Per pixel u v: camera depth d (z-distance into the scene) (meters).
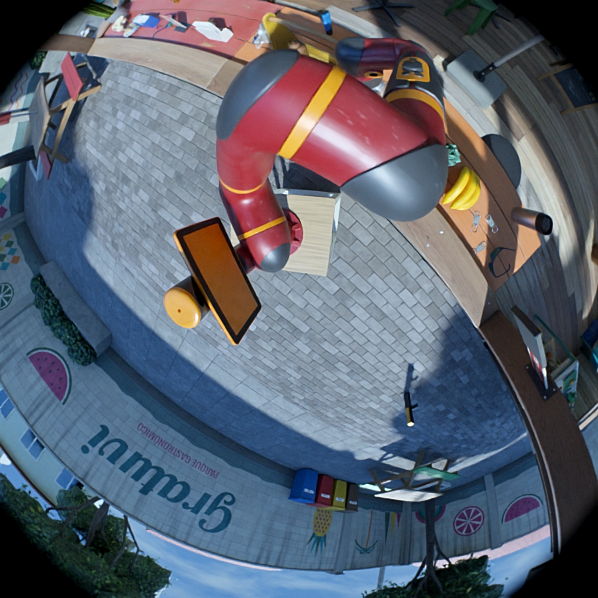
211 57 0.464
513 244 0.635
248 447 4.280
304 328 2.255
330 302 2.050
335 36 0.402
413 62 0.158
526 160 0.941
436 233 0.680
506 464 3.471
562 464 0.160
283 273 2.004
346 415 2.876
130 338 3.217
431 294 1.792
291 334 2.328
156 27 0.332
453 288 0.758
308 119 0.123
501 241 0.650
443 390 2.320
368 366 2.339
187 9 0.286
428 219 0.664
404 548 3.644
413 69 0.160
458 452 3.119
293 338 2.349
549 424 0.284
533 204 1.101
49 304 2.433
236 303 0.471
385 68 0.266
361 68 0.285
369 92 0.116
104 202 1.986
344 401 2.719
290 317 2.223
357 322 2.094
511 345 0.593
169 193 1.810
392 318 1.994
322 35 0.268
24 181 2.040
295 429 3.347
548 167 0.853
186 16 0.320
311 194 1.482
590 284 1.074
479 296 0.741
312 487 3.882
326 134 0.133
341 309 2.061
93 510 2.345
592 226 0.803
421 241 0.708
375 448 3.291
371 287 1.891
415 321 1.955
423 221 0.673
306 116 0.121
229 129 0.149
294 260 0.917
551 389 0.340
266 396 2.995
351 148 0.140
